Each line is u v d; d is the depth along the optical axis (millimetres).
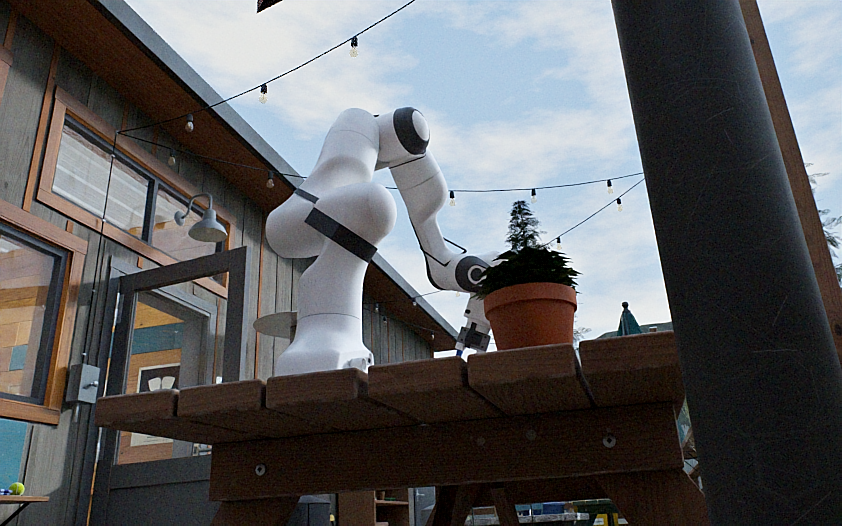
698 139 222
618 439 911
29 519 3360
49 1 3718
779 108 2014
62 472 3596
